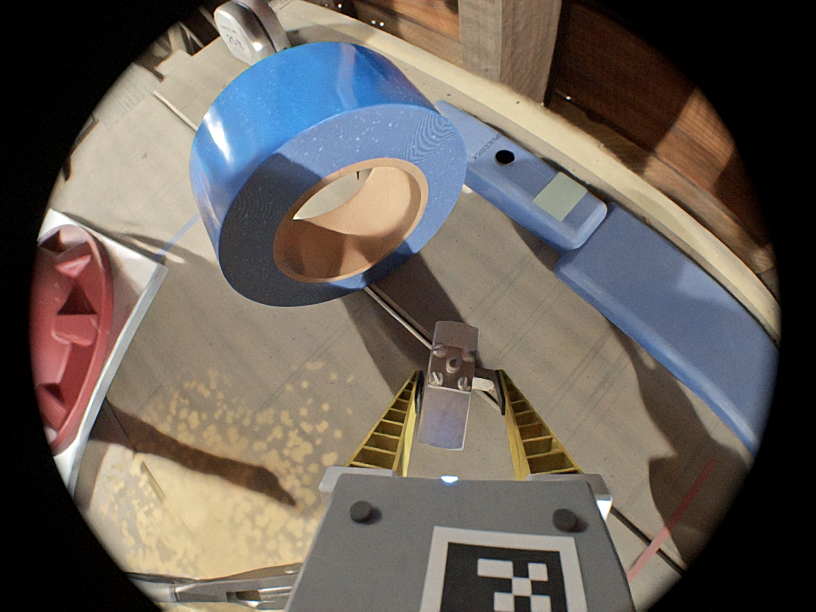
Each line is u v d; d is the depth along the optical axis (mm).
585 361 200
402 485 90
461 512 80
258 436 207
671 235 215
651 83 287
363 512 80
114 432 217
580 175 233
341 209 212
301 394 212
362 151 121
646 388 192
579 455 186
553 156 240
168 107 318
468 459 192
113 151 296
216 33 958
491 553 69
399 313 224
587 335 204
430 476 192
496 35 234
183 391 220
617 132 380
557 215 196
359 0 495
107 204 276
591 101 370
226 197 110
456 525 77
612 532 173
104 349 215
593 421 190
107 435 217
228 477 202
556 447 127
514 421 142
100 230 268
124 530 197
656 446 182
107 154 296
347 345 217
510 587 61
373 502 85
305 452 202
